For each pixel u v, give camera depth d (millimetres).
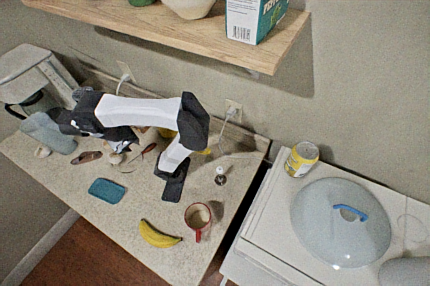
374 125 503
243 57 305
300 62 474
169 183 755
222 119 844
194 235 656
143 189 757
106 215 707
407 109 432
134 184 771
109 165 825
